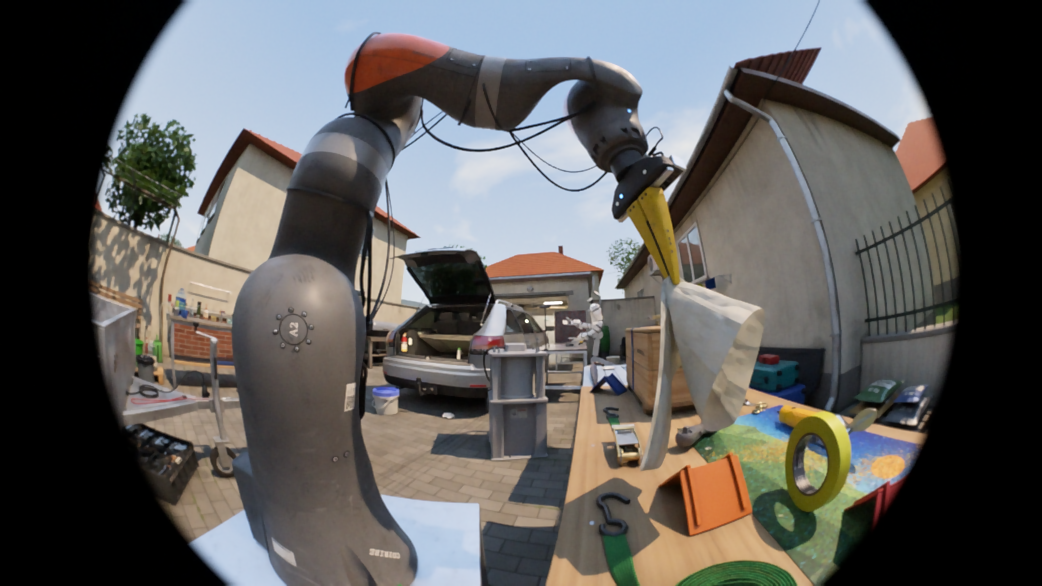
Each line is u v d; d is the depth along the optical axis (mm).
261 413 115
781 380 1307
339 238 273
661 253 298
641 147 336
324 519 119
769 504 117
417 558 182
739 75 1437
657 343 598
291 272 173
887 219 786
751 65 1379
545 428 1661
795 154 1352
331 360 173
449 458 1506
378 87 286
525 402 1677
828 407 838
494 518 867
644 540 151
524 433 1683
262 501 93
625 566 112
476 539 253
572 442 1828
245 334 124
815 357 1204
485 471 1362
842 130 1143
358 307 236
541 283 8473
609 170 375
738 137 2235
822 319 1200
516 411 1718
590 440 465
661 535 151
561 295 7761
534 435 1686
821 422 110
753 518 112
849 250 1026
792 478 119
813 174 1263
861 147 1004
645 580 92
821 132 1264
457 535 258
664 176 280
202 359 1190
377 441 1576
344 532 125
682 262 4934
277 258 182
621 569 111
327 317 180
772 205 1890
